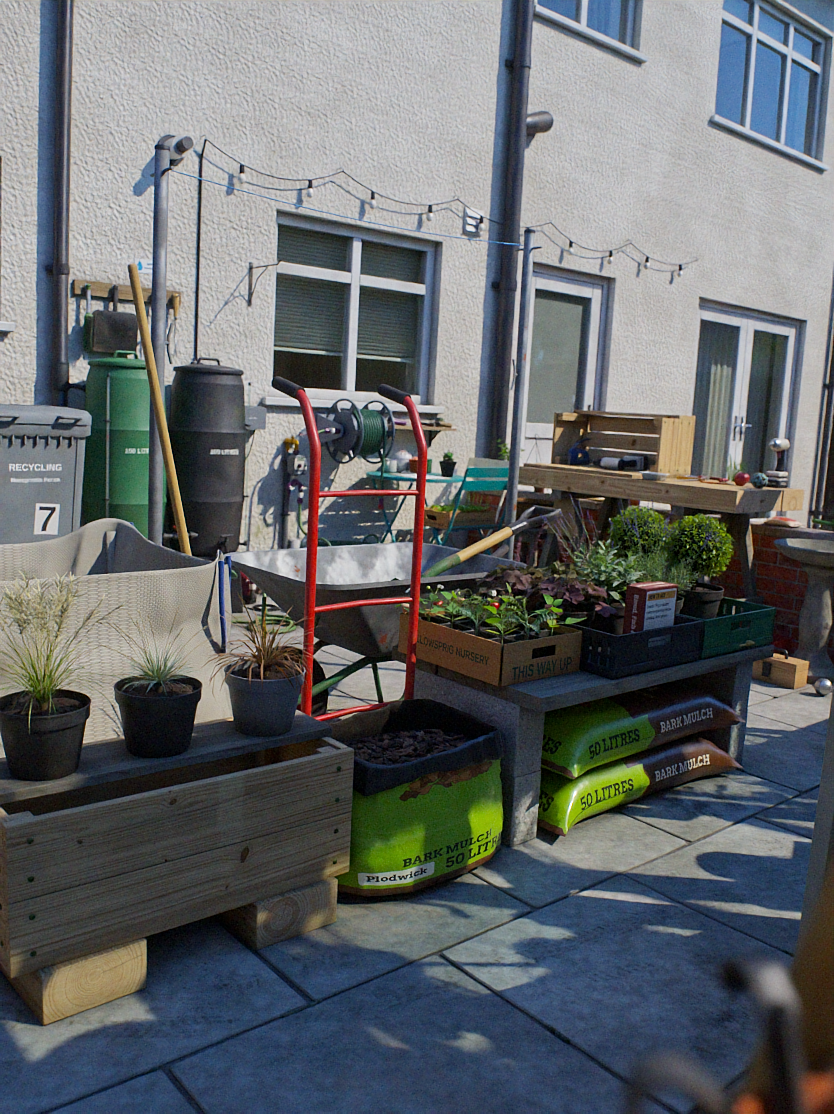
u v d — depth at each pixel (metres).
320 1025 1.699
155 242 2.773
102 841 1.684
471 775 2.230
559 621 2.656
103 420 4.404
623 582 3.128
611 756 2.615
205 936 1.966
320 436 5.549
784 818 2.725
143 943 1.756
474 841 2.251
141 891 1.750
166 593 2.169
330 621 2.854
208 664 2.282
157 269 2.784
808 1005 0.326
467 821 2.232
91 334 4.606
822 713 3.769
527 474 5.156
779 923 2.136
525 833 2.486
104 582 2.078
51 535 4.091
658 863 2.412
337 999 1.779
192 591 2.210
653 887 2.284
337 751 2.011
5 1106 1.446
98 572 2.789
